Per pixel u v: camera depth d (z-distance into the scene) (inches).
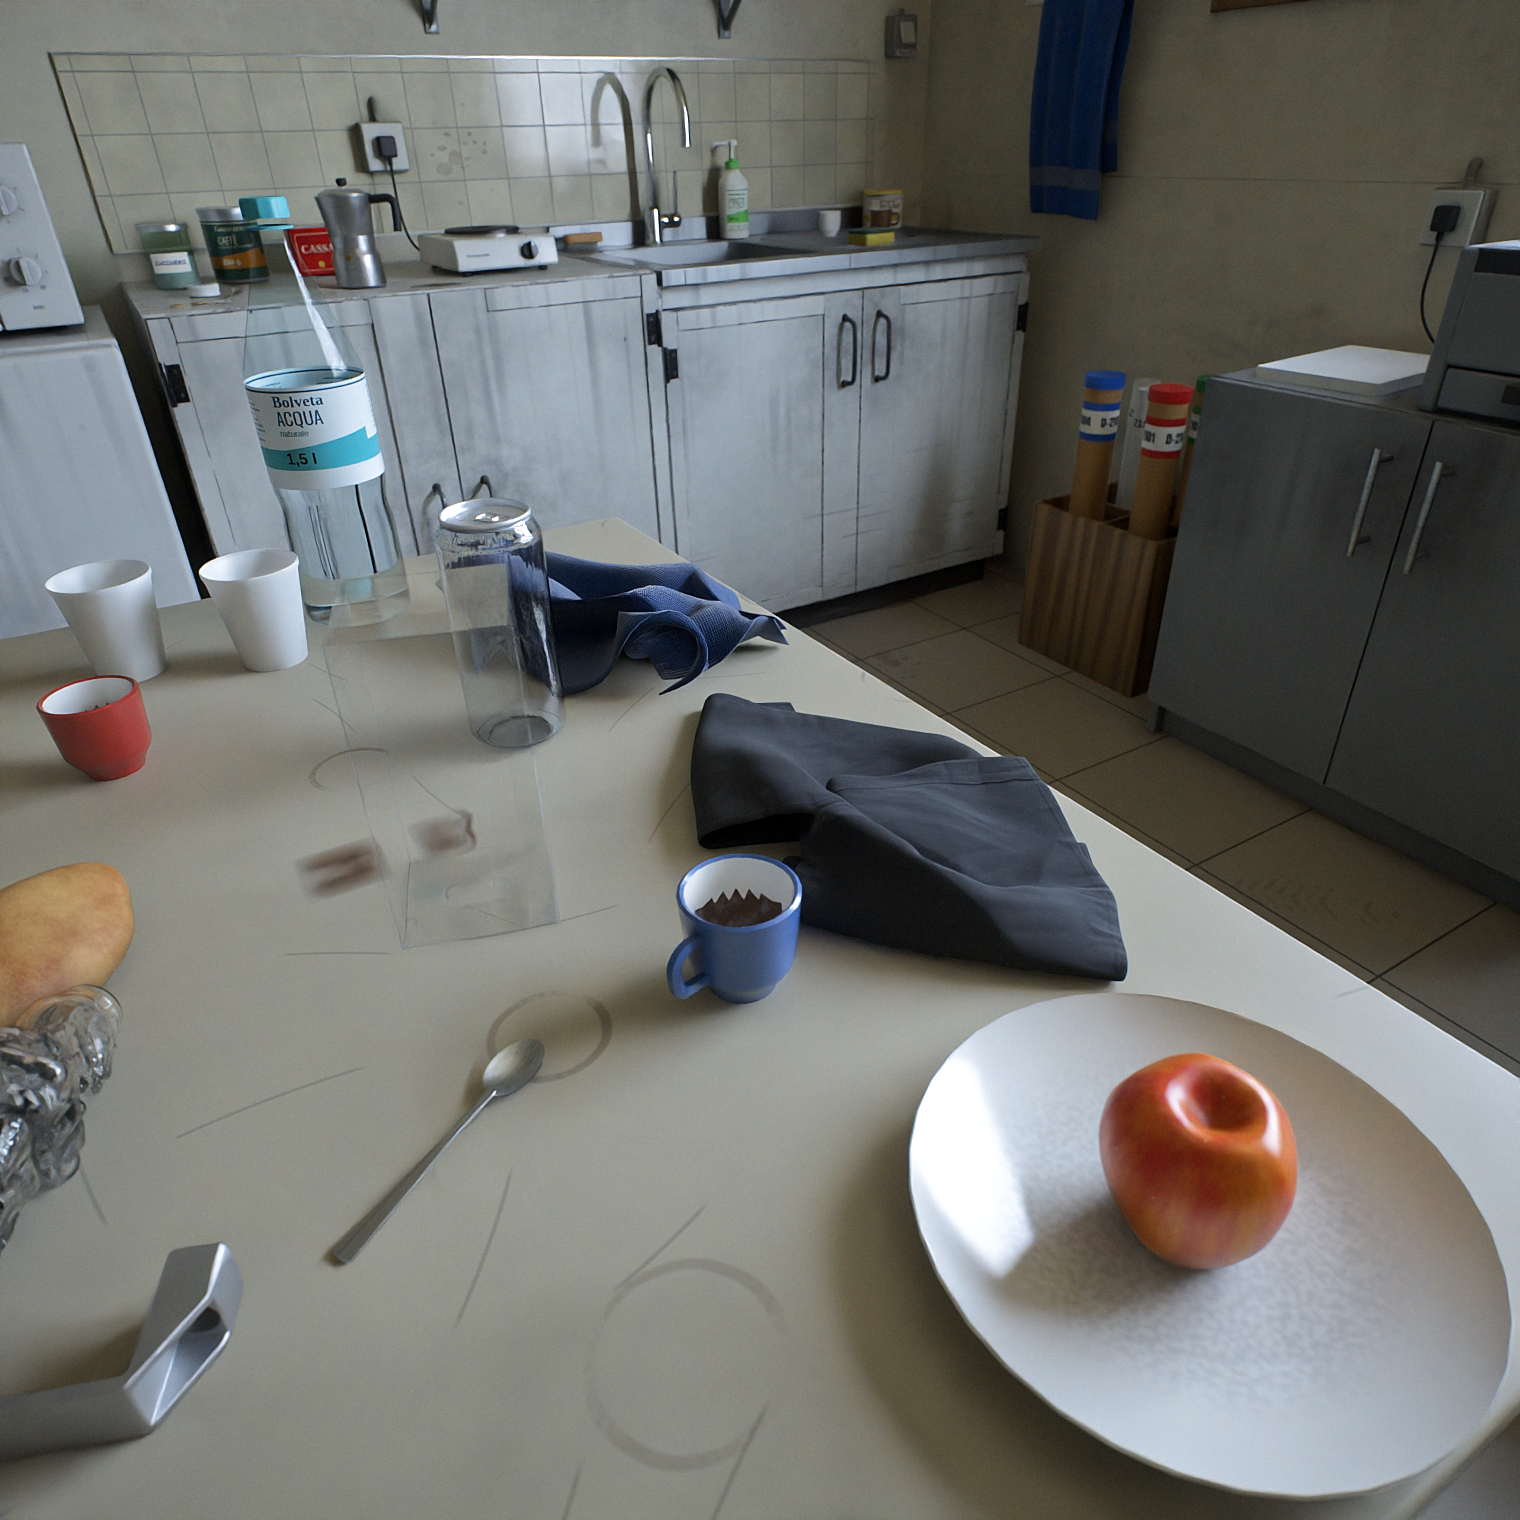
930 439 101.50
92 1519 12.24
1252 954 20.06
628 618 29.45
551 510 83.62
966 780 24.63
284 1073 18.07
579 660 31.75
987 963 20.02
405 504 77.46
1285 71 78.43
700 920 17.98
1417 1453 11.82
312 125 83.50
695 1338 13.91
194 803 25.63
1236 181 84.06
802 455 94.62
